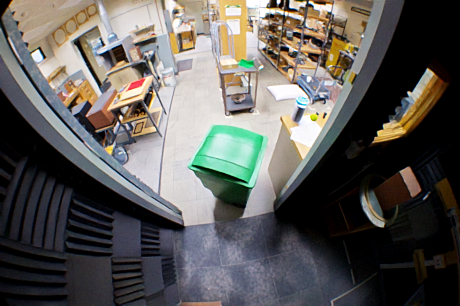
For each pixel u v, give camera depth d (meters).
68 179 0.422
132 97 1.678
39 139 0.233
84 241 0.400
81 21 1.467
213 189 1.495
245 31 2.126
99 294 0.337
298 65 2.695
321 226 1.470
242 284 1.183
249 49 4.692
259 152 1.161
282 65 3.536
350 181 1.165
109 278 0.440
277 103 2.714
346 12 2.359
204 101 2.811
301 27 2.154
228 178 1.047
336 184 1.115
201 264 1.311
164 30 2.527
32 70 0.152
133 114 1.847
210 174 1.068
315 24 3.819
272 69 3.613
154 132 2.198
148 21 2.223
